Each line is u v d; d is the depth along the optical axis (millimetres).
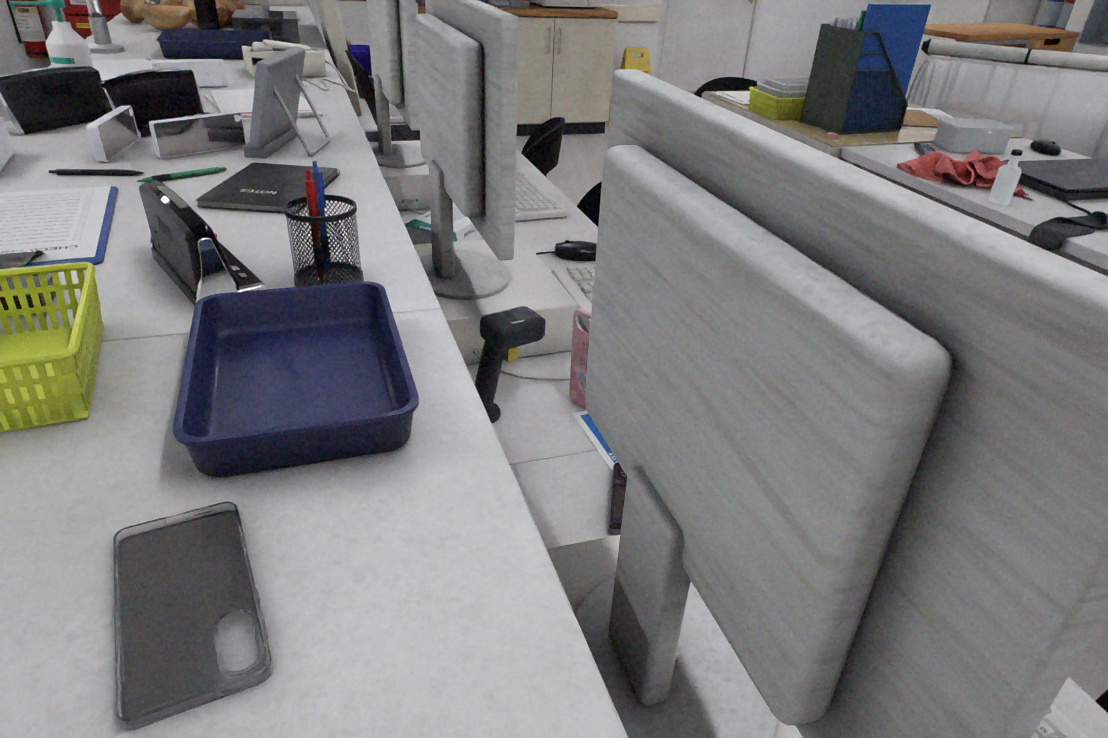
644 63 6108
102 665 445
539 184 2139
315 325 812
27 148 1332
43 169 1236
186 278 853
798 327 354
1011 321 284
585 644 474
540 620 488
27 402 626
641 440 558
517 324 1055
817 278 358
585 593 715
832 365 333
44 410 657
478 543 545
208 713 422
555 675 453
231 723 417
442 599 499
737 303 404
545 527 922
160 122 1295
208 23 2474
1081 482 266
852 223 362
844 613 371
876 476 325
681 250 460
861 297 342
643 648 577
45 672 440
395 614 487
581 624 671
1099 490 260
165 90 1492
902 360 300
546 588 512
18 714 417
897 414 309
